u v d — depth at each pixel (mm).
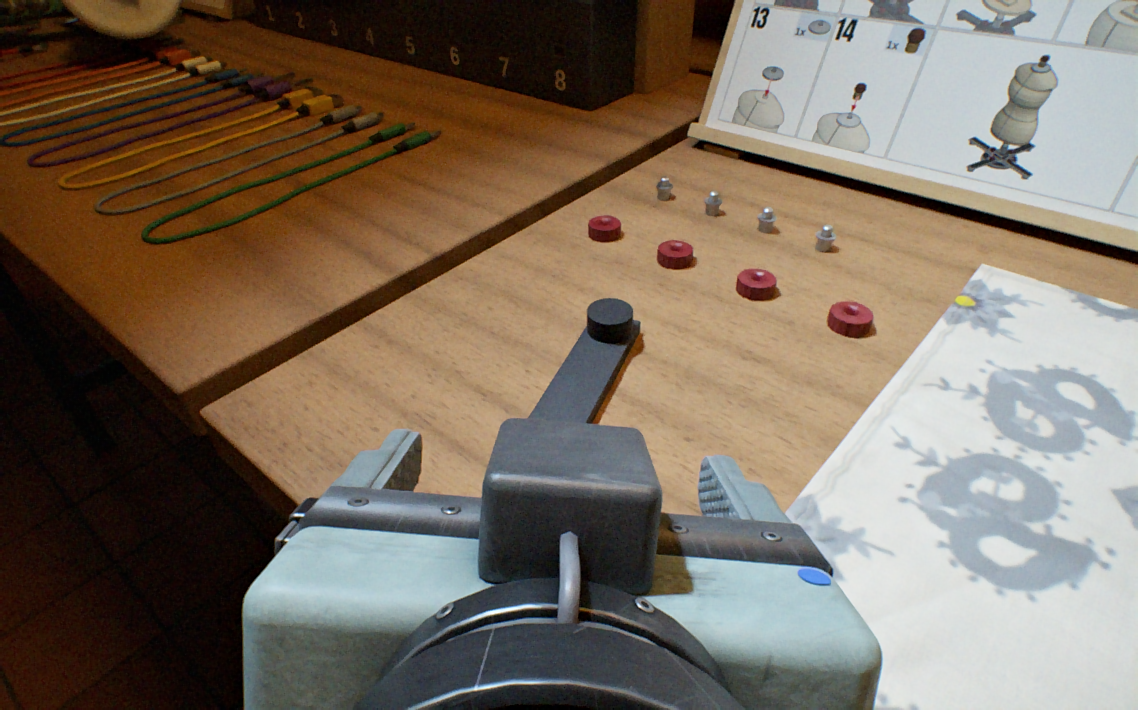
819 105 506
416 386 339
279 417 325
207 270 435
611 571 120
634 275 414
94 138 628
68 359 1762
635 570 120
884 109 480
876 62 479
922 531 262
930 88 461
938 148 463
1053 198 428
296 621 114
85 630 1162
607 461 127
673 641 104
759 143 525
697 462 294
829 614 121
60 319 1909
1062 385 324
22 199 529
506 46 670
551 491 117
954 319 367
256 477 314
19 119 667
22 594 1221
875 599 240
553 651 87
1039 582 243
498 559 120
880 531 262
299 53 840
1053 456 289
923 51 461
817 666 114
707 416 316
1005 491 276
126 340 378
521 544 119
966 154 453
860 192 492
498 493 117
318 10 844
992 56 438
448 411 324
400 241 457
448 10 698
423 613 115
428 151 579
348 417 323
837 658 114
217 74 752
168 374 353
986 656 223
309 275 426
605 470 123
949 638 228
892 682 217
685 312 382
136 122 649
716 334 365
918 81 465
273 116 661
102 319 395
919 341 355
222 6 985
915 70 465
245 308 399
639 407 322
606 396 329
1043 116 426
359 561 125
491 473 119
